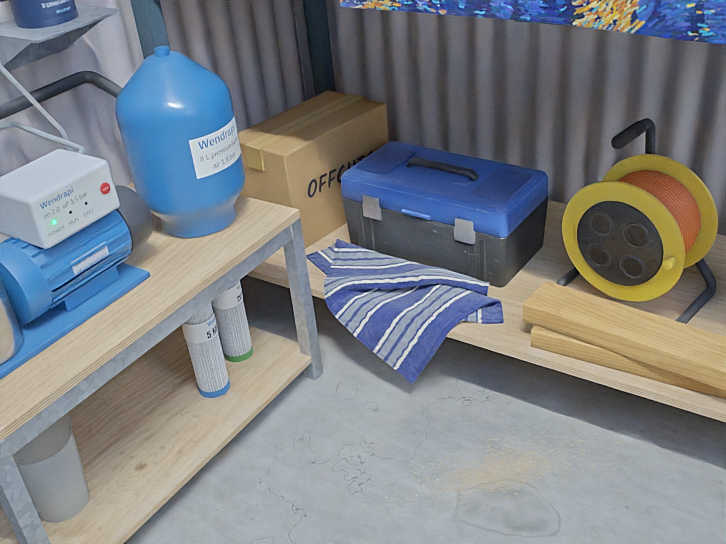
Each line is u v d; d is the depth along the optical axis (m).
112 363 1.246
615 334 1.384
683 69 1.643
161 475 1.466
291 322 1.936
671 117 1.708
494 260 1.628
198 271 1.395
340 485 1.494
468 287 1.607
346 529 1.409
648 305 1.570
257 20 1.976
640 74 1.697
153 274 1.400
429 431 1.590
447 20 1.880
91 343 1.247
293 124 1.857
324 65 2.080
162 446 1.528
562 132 1.868
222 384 1.628
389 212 1.727
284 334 1.898
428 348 1.587
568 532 1.362
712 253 1.699
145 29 1.594
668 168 1.494
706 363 1.302
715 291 1.570
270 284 2.083
